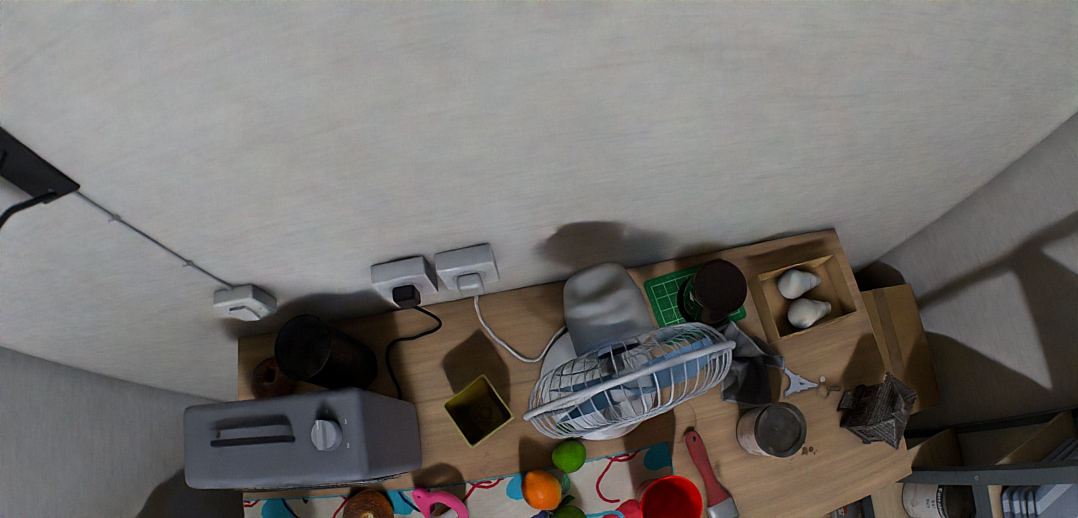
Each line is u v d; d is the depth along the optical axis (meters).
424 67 0.329
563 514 0.653
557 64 0.355
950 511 0.768
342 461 0.484
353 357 0.688
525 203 0.564
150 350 0.798
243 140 0.346
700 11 0.320
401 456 0.616
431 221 0.559
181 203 0.397
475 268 0.642
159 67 0.247
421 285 0.662
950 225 0.977
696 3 0.312
